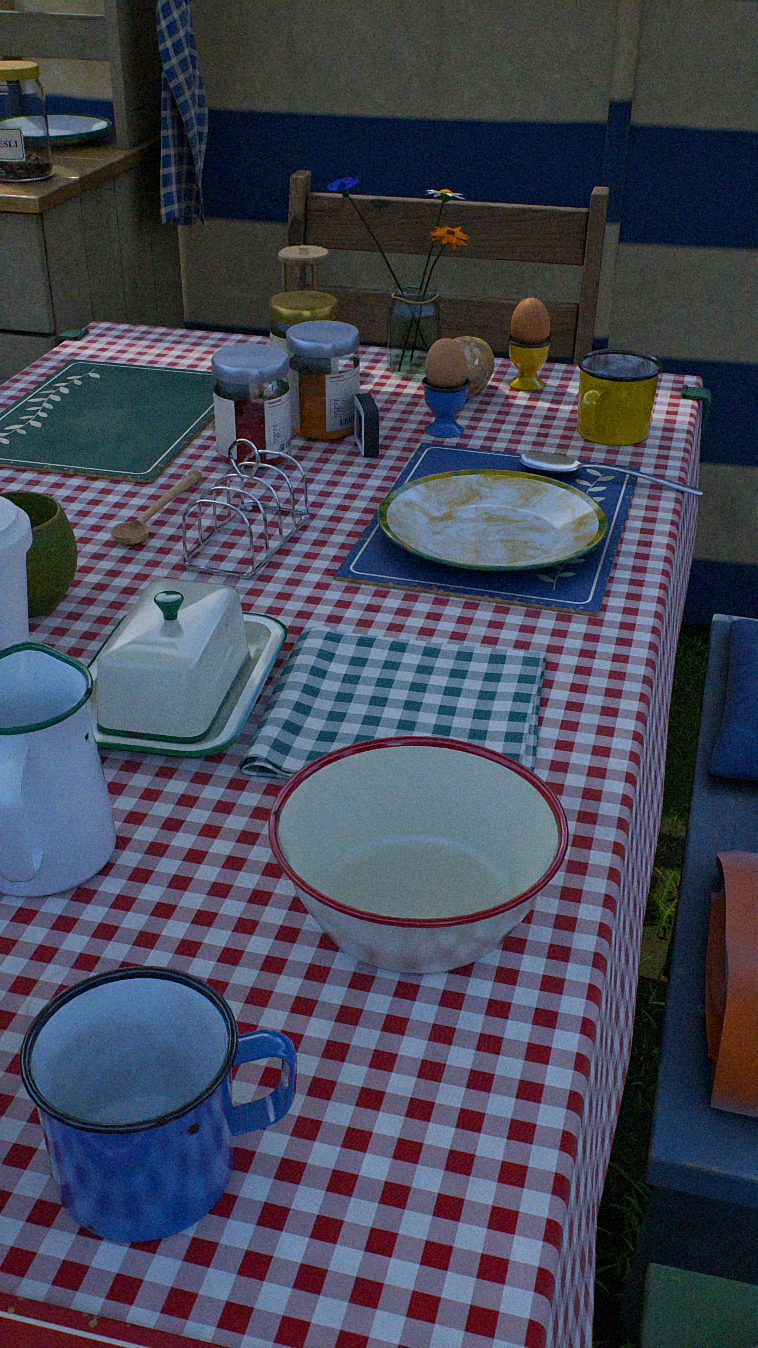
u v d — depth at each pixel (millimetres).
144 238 2121
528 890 690
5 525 865
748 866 1167
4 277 1845
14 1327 550
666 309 2160
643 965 1772
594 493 1251
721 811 1324
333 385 1327
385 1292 569
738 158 2021
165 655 891
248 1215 601
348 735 914
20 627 907
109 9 1925
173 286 2259
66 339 1660
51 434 1364
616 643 1028
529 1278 575
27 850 717
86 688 752
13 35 2134
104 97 2188
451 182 2111
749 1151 982
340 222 1894
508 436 1381
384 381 1517
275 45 2069
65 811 757
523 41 1986
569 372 1547
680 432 1393
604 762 896
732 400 2221
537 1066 675
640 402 1336
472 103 2045
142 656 891
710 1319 870
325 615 1062
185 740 906
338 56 2057
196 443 1360
